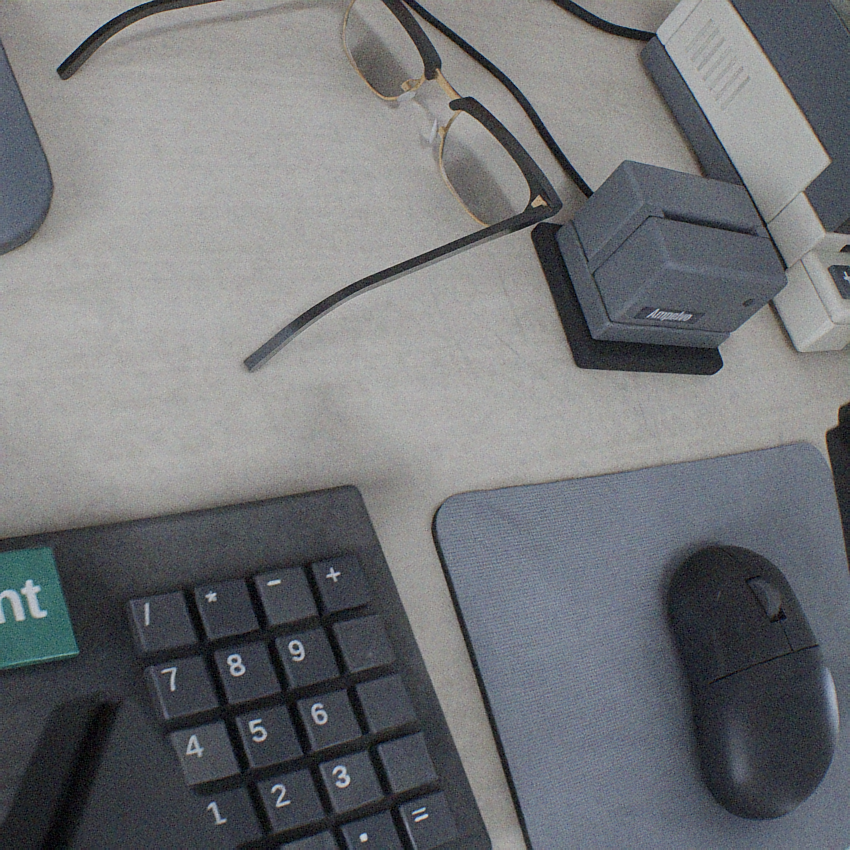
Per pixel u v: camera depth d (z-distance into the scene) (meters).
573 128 0.503
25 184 0.342
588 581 0.345
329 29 0.471
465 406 0.374
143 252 0.359
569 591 0.340
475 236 0.372
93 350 0.329
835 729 0.303
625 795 0.300
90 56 0.387
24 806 0.078
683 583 0.341
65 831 0.075
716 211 0.400
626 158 0.508
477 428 0.370
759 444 0.427
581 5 0.583
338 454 0.342
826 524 0.411
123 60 0.409
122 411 0.321
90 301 0.339
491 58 0.510
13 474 0.295
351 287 0.341
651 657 0.336
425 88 0.473
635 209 0.385
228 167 0.396
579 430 0.389
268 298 0.368
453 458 0.359
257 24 0.453
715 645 0.319
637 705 0.322
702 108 0.524
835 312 0.446
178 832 0.089
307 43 0.459
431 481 0.350
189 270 0.362
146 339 0.339
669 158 0.525
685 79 0.534
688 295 0.387
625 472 0.380
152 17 0.430
